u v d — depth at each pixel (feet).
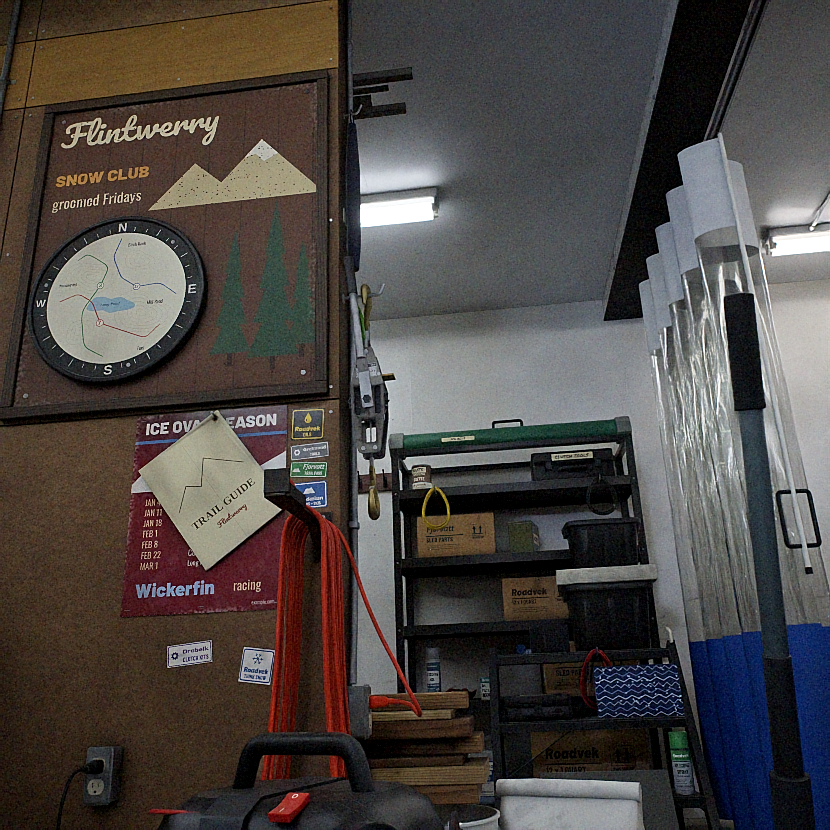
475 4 8.013
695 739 8.838
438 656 11.660
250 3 7.232
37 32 7.482
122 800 5.062
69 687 5.350
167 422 5.912
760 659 8.131
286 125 6.671
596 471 12.093
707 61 8.285
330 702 4.535
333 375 5.869
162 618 5.425
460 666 12.654
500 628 11.415
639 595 10.197
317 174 6.416
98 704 5.286
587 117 9.708
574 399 13.895
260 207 6.426
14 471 5.951
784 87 9.337
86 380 6.015
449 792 5.392
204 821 2.574
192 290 6.180
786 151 10.503
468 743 5.673
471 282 13.648
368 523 13.636
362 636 13.012
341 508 5.581
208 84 6.888
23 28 7.509
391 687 12.685
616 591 10.241
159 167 6.700
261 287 6.171
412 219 11.126
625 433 12.131
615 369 13.981
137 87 7.072
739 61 8.217
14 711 5.345
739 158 10.609
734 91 8.642
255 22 7.146
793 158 10.654
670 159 9.853
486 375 14.264
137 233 6.432
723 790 10.002
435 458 13.868
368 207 11.108
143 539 5.627
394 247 12.448
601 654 9.619
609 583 10.209
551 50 8.643
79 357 6.111
